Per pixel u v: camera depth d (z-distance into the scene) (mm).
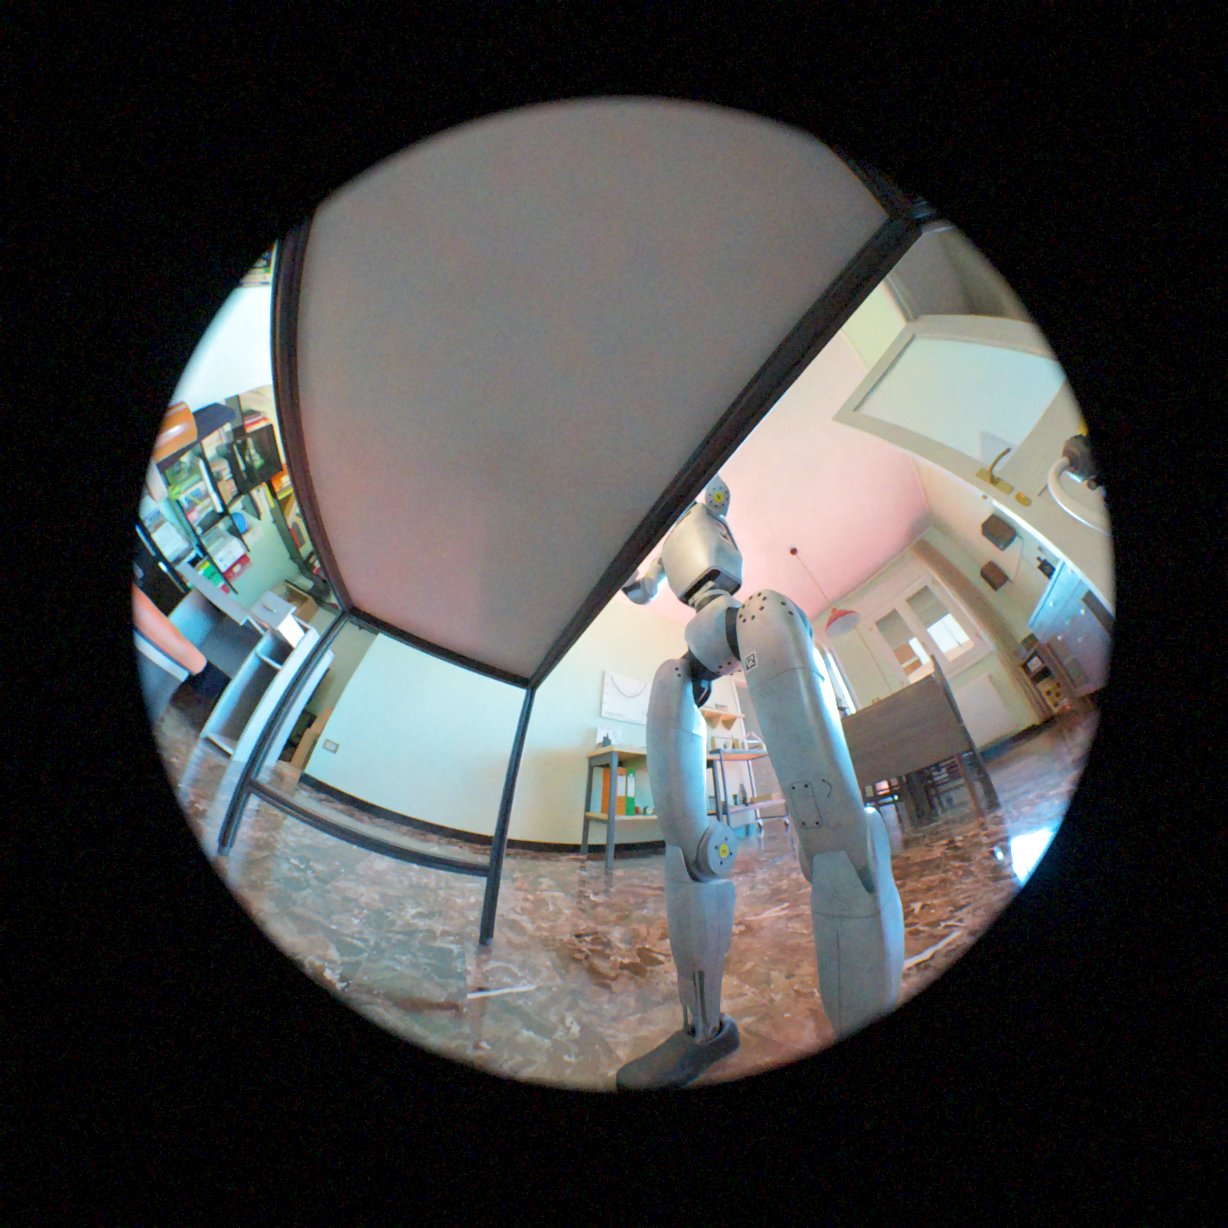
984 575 1276
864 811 140
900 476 1829
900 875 319
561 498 354
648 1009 139
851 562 2757
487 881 381
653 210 103
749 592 3253
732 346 203
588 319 191
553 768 1721
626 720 2313
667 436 287
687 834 273
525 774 1588
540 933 365
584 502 359
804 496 2209
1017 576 889
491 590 501
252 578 1319
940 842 349
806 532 2514
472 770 1414
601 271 153
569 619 560
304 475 265
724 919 194
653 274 155
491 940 279
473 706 1700
